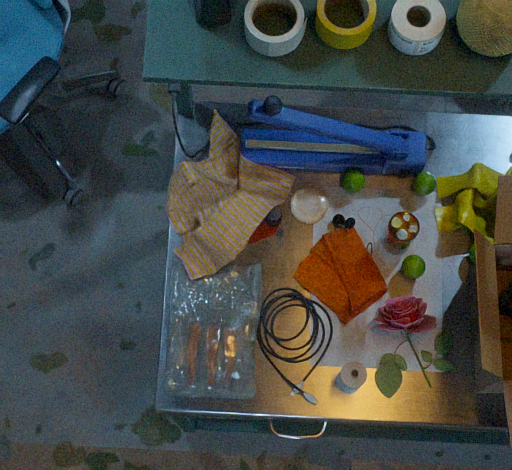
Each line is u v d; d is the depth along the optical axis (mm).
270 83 1526
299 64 1535
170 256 2081
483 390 1954
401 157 2061
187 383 1960
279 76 1528
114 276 2910
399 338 2030
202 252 2075
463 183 2092
